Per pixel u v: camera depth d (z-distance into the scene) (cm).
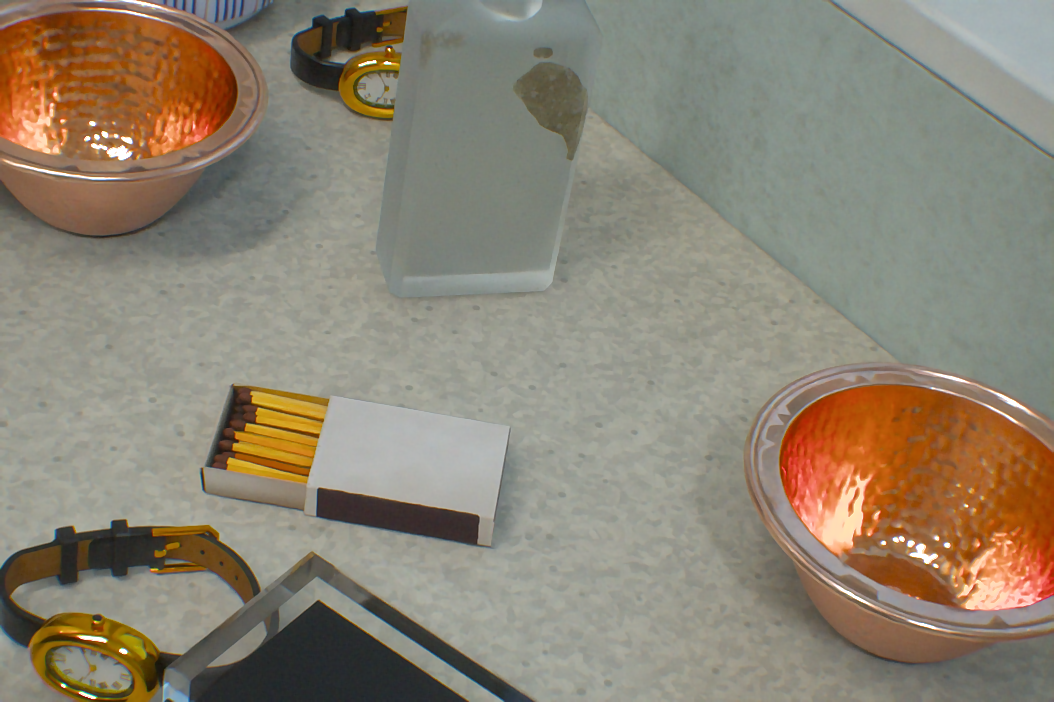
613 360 61.1
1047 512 53.9
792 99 63.7
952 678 53.1
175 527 51.2
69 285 60.1
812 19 61.9
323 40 70.7
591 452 57.8
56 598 50.8
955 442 55.5
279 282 61.6
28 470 54.0
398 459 54.6
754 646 53.0
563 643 52.1
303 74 69.1
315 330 60.2
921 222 60.9
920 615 48.5
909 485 56.1
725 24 65.1
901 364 55.6
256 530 53.6
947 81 58.4
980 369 60.8
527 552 54.4
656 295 63.9
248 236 63.1
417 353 60.0
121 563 51.1
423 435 55.5
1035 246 57.6
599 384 60.1
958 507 55.8
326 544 53.5
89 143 64.9
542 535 55.0
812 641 53.4
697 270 65.2
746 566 55.2
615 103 70.8
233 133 59.7
